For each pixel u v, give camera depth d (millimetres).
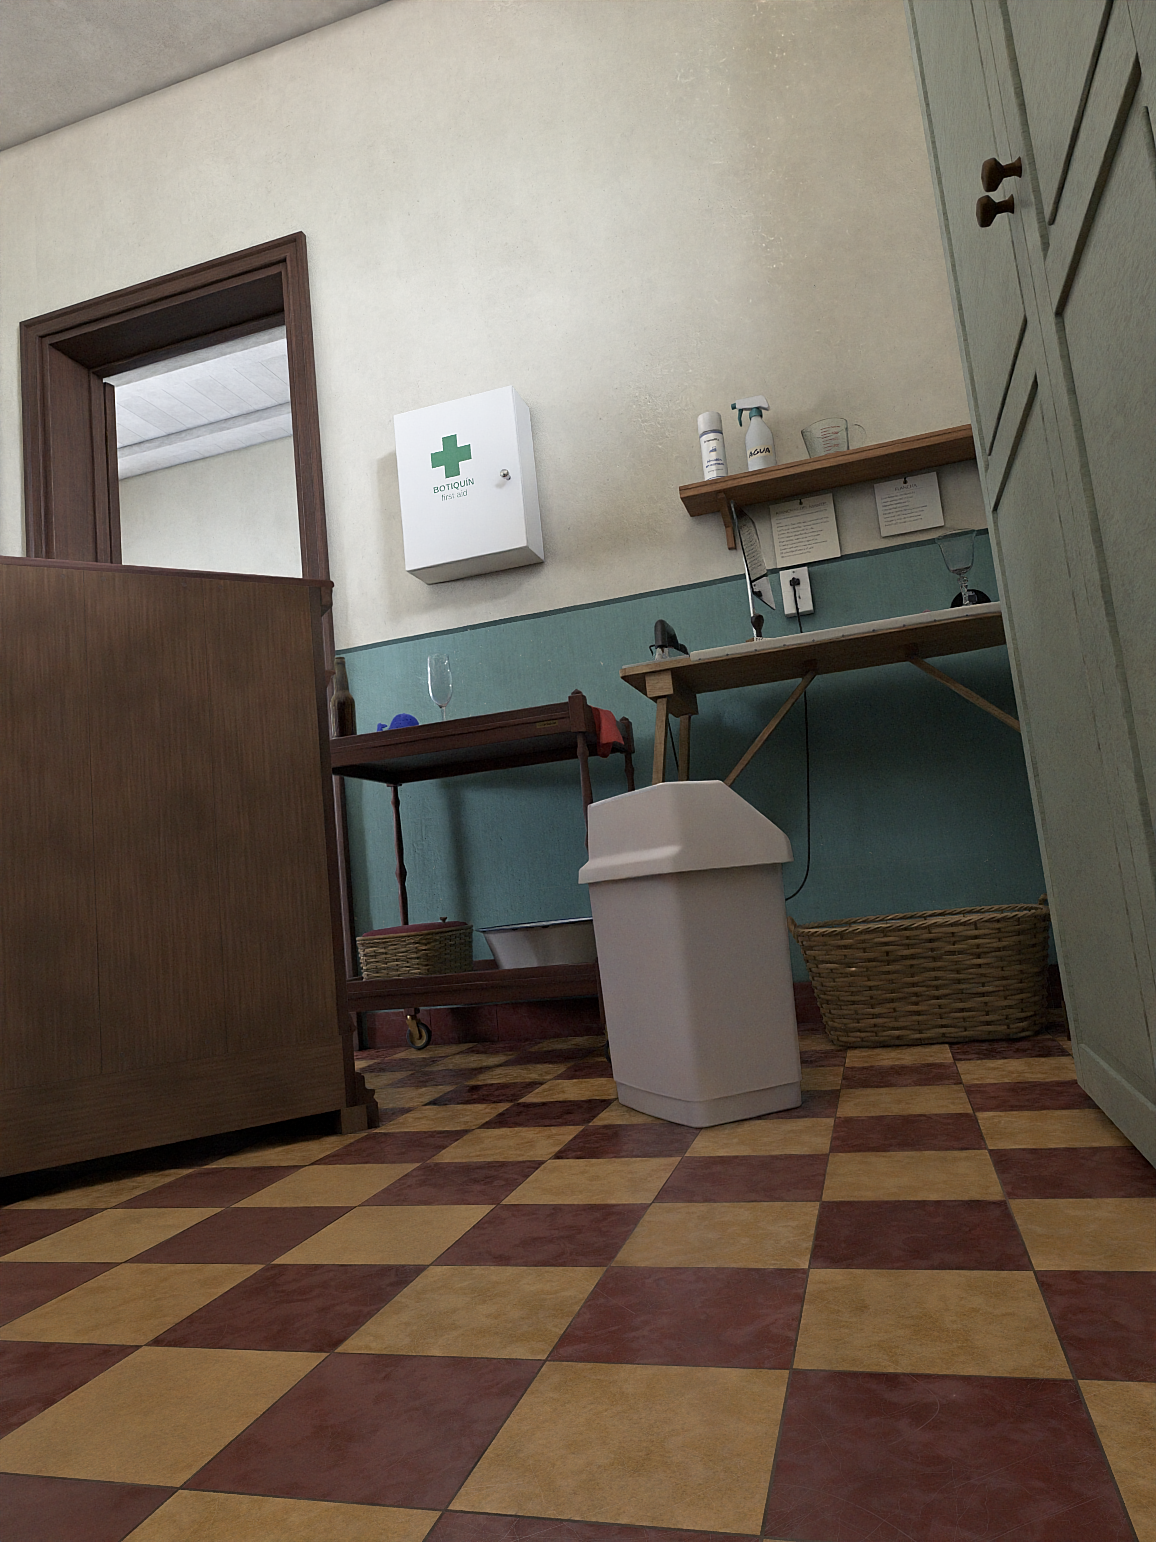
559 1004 2641
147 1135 1566
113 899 1597
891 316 2565
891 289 2572
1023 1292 838
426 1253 1080
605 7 2895
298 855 1756
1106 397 828
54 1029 1526
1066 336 948
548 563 2779
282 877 1736
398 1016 2772
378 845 2850
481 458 2711
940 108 1452
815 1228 1038
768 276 2672
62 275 3410
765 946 1588
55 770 1585
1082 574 982
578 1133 1555
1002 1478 592
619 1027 1703
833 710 2512
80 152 3441
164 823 1654
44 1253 1218
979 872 2376
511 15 2985
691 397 2703
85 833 1592
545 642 2759
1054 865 1386
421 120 3043
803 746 2526
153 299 3263
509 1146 1517
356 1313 936
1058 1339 752
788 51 2717
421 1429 715
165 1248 1191
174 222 3289
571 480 2783
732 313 2692
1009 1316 797
